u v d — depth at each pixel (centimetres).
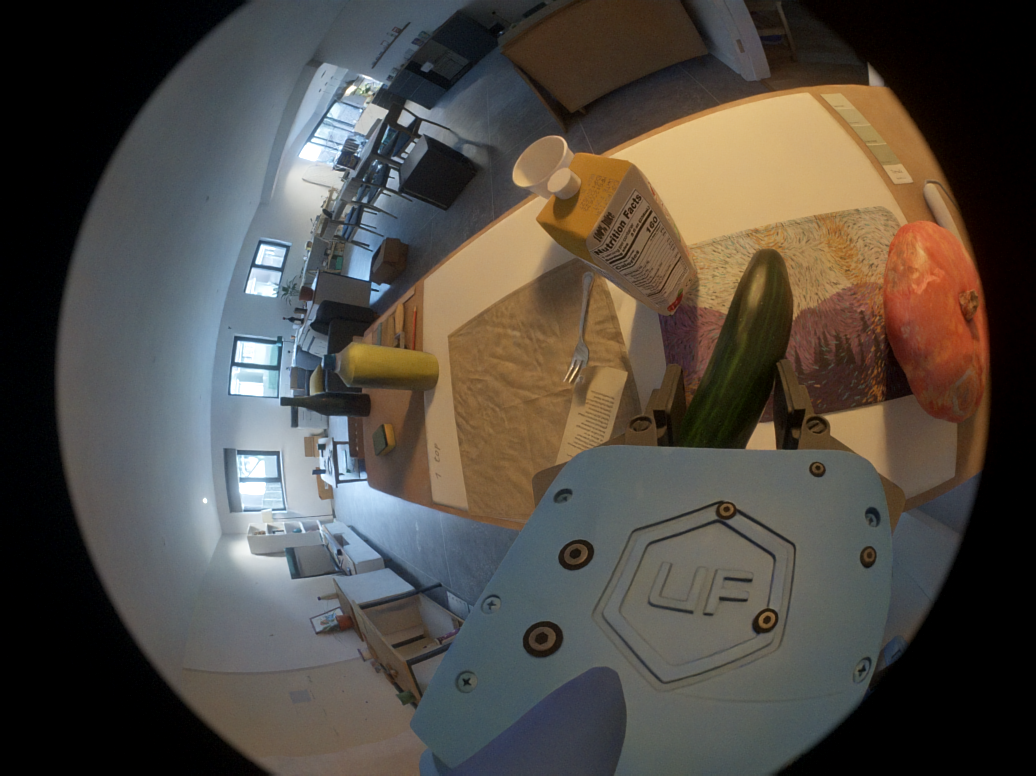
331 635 150.3
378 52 216.4
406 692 88.7
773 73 48.3
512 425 45.8
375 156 229.0
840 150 12.0
